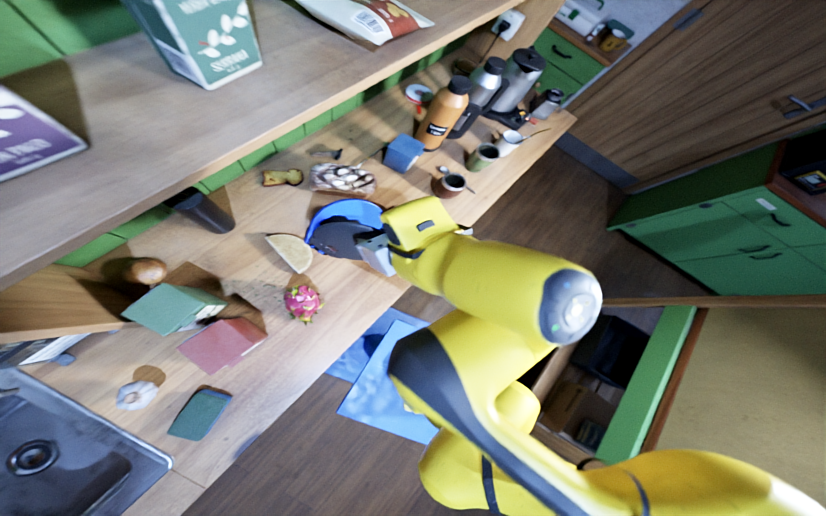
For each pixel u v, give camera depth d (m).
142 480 0.516
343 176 0.696
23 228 0.260
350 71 0.408
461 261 0.226
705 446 0.783
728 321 1.002
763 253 1.691
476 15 0.518
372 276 0.736
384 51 0.436
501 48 1.039
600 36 1.506
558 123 1.093
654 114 1.780
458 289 0.222
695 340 1.031
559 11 1.427
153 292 0.493
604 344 1.601
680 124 1.753
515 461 0.200
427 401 0.216
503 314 0.193
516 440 0.208
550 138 1.056
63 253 0.274
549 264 0.191
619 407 1.012
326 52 0.408
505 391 0.480
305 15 0.420
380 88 0.896
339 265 0.724
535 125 1.058
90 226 0.273
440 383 0.213
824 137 1.370
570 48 1.492
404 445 1.416
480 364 0.226
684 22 1.379
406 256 0.268
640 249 2.212
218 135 0.331
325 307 0.685
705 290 2.244
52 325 0.361
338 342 0.668
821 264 1.569
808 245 1.523
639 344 1.583
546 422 1.345
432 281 0.258
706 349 0.980
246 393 0.595
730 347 0.933
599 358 1.566
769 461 0.680
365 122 0.879
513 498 0.370
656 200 1.992
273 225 0.715
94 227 0.276
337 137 0.838
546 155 2.282
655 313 2.053
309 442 1.327
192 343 0.484
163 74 0.338
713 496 0.187
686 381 0.945
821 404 0.693
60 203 0.273
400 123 0.910
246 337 0.508
